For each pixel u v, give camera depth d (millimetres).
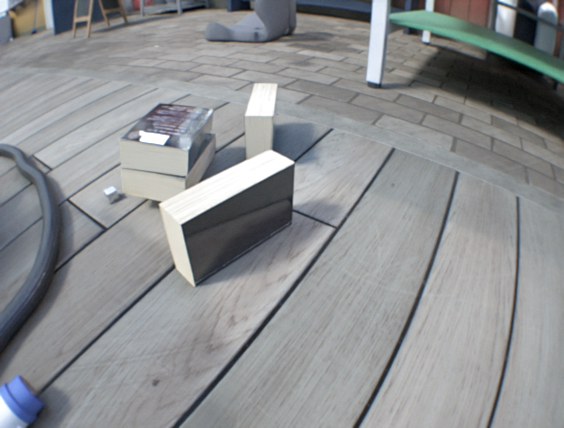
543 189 606
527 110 1042
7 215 524
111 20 3413
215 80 1045
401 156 675
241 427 285
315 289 421
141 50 1542
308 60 1249
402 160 663
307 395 313
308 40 1576
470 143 752
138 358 338
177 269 443
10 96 1212
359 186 590
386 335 366
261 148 599
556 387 267
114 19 3445
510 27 1602
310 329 376
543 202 567
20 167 608
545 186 616
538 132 871
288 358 348
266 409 301
